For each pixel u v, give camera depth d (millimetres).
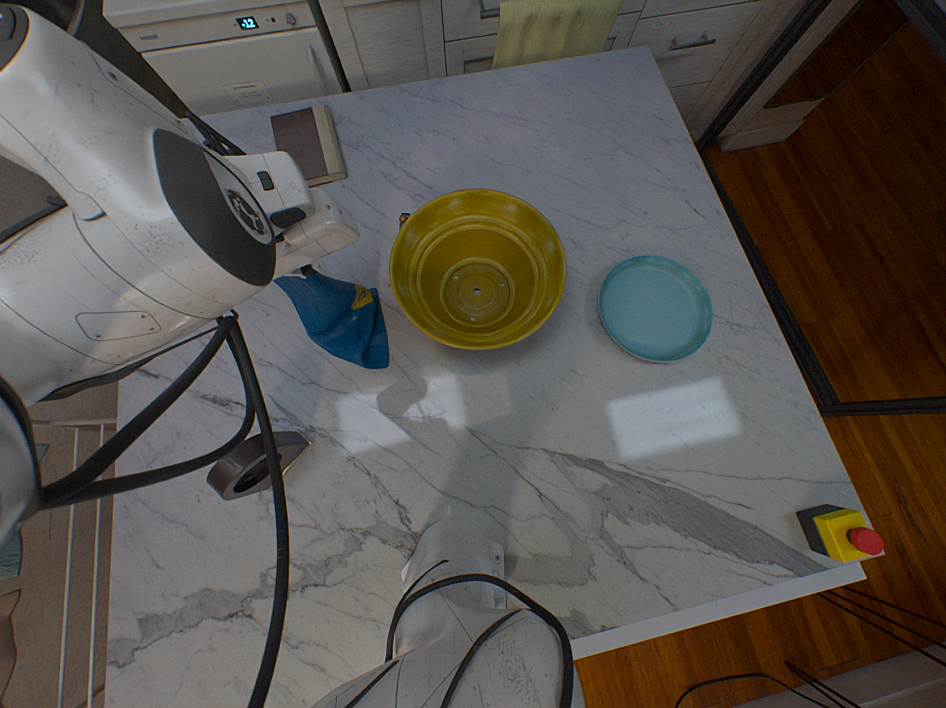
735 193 1641
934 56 1883
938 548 1257
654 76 835
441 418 621
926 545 1259
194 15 784
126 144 179
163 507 579
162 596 546
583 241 717
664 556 568
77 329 188
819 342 1454
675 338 658
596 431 618
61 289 178
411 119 794
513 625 250
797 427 624
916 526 1275
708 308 655
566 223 727
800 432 622
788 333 1244
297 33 863
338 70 1033
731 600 555
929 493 1305
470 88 819
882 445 1348
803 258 1556
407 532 573
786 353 659
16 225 176
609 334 635
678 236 722
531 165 764
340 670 523
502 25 843
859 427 1365
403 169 758
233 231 203
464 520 575
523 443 612
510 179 754
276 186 300
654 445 613
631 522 580
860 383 1411
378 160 763
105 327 193
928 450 1345
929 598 1215
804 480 601
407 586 475
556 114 802
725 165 1682
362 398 629
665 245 717
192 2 763
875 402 1042
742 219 1605
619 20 988
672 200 745
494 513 582
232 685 517
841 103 1790
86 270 177
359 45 906
